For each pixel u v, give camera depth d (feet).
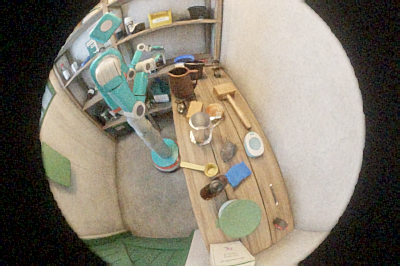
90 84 2.488
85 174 2.012
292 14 0.358
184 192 3.685
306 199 0.818
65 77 1.035
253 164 1.512
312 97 0.710
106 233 1.471
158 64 2.762
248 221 0.806
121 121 3.613
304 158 0.952
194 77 2.388
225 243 0.929
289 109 1.115
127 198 3.388
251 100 1.969
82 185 1.668
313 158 0.799
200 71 2.289
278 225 0.868
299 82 0.827
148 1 1.174
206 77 2.523
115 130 4.328
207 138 1.614
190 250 1.411
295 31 0.507
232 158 1.574
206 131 1.435
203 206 1.251
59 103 1.060
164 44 2.680
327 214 0.326
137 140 4.735
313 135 0.791
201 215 1.186
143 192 3.601
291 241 0.590
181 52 3.112
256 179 1.400
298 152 1.059
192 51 3.179
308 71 0.642
